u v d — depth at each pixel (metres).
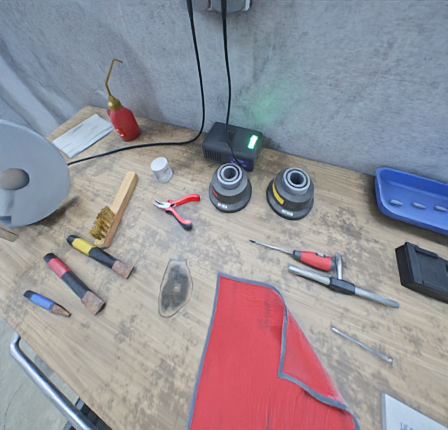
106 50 0.474
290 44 0.307
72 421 0.267
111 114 0.487
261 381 0.237
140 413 0.226
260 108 0.420
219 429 0.215
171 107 0.534
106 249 0.354
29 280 0.327
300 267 0.316
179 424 0.220
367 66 0.286
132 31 0.405
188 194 0.418
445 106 0.280
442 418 0.209
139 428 0.219
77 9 0.416
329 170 0.436
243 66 0.366
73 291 0.302
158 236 0.363
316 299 0.287
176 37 0.376
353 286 0.275
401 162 0.375
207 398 0.231
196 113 0.512
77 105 0.745
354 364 0.242
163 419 0.223
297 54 0.313
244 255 0.333
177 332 0.273
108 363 0.256
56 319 0.290
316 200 0.390
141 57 0.447
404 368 0.236
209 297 0.297
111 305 0.298
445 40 0.231
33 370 0.304
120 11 0.381
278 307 0.280
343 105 0.343
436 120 0.298
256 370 0.244
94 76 0.569
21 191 0.310
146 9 0.357
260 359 0.250
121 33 0.419
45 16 0.468
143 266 0.331
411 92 0.286
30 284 0.323
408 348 0.247
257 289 0.295
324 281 0.287
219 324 0.275
